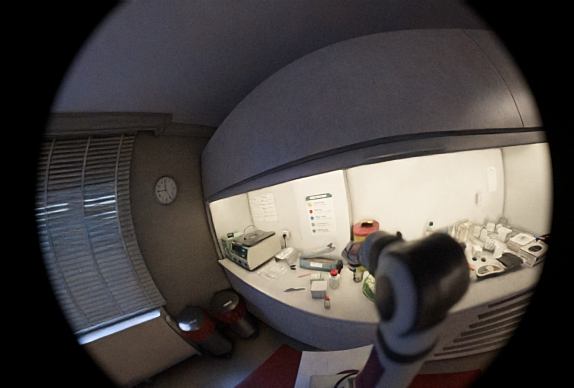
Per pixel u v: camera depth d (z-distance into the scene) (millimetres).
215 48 218
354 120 265
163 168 658
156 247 501
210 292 826
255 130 480
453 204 310
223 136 669
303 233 906
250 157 513
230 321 587
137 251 287
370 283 369
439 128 113
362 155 297
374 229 587
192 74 316
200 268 845
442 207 387
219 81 515
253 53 369
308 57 279
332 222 769
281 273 802
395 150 237
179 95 413
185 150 868
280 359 380
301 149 370
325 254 820
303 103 339
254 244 937
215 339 362
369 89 212
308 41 318
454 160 270
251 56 391
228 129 625
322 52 242
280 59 473
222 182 707
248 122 505
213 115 895
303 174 411
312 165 389
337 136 302
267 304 664
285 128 393
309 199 845
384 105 203
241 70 493
